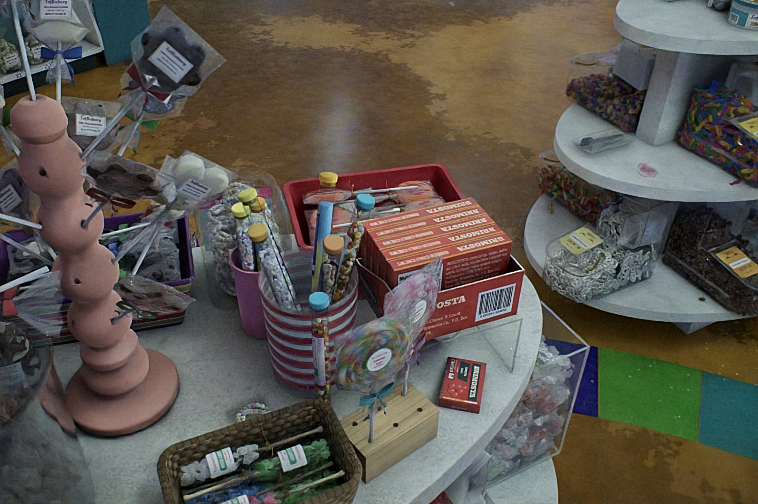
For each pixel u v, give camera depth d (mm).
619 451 2137
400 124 3762
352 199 1114
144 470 824
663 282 2422
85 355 838
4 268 972
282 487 782
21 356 857
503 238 857
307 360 863
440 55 4503
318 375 826
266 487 774
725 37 1930
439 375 947
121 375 852
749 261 2288
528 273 2797
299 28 4833
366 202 800
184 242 1035
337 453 788
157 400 880
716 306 2329
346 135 3658
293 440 825
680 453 2135
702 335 2536
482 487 1079
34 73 3942
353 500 797
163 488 721
